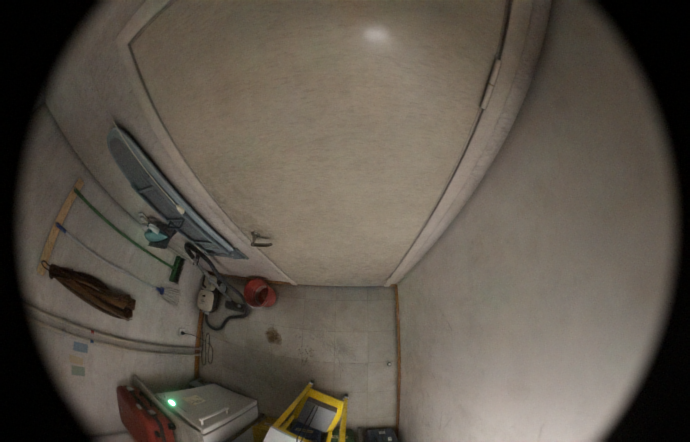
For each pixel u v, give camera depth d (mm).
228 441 354
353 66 243
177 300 1040
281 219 685
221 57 183
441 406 453
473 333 442
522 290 276
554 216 196
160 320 817
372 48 210
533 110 195
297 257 1032
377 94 292
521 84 183
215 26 119
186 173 425
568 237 156
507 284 337
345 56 226
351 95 297
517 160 296
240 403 800
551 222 205
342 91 289
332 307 1558
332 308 1553
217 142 363
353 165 460
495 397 218
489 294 408
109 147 182
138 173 337
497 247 398
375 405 1013
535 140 219
